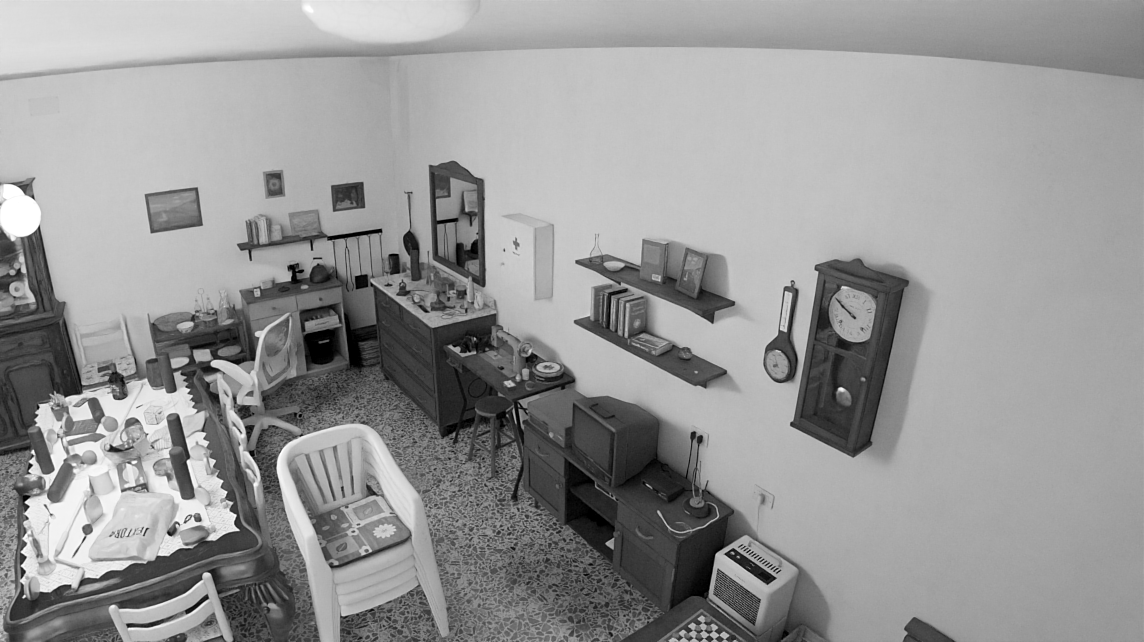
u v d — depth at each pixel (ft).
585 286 12.196
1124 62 3.575
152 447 9.696
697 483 10.691
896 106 6.747
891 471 7.657
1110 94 4.929
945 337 6.807
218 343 16.437
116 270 14.899
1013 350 6.184
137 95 14.049
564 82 11.493
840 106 7.315
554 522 12.525
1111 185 5.098
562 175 12.100
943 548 7.186
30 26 3.020
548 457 11.758
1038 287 5.862
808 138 7.769
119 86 13.722
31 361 12.908
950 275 6.634
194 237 15.927
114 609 6.424
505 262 13.479
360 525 9.117
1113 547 5.491
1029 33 3.014
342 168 17.885
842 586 8.552
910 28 3.685
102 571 7.044
